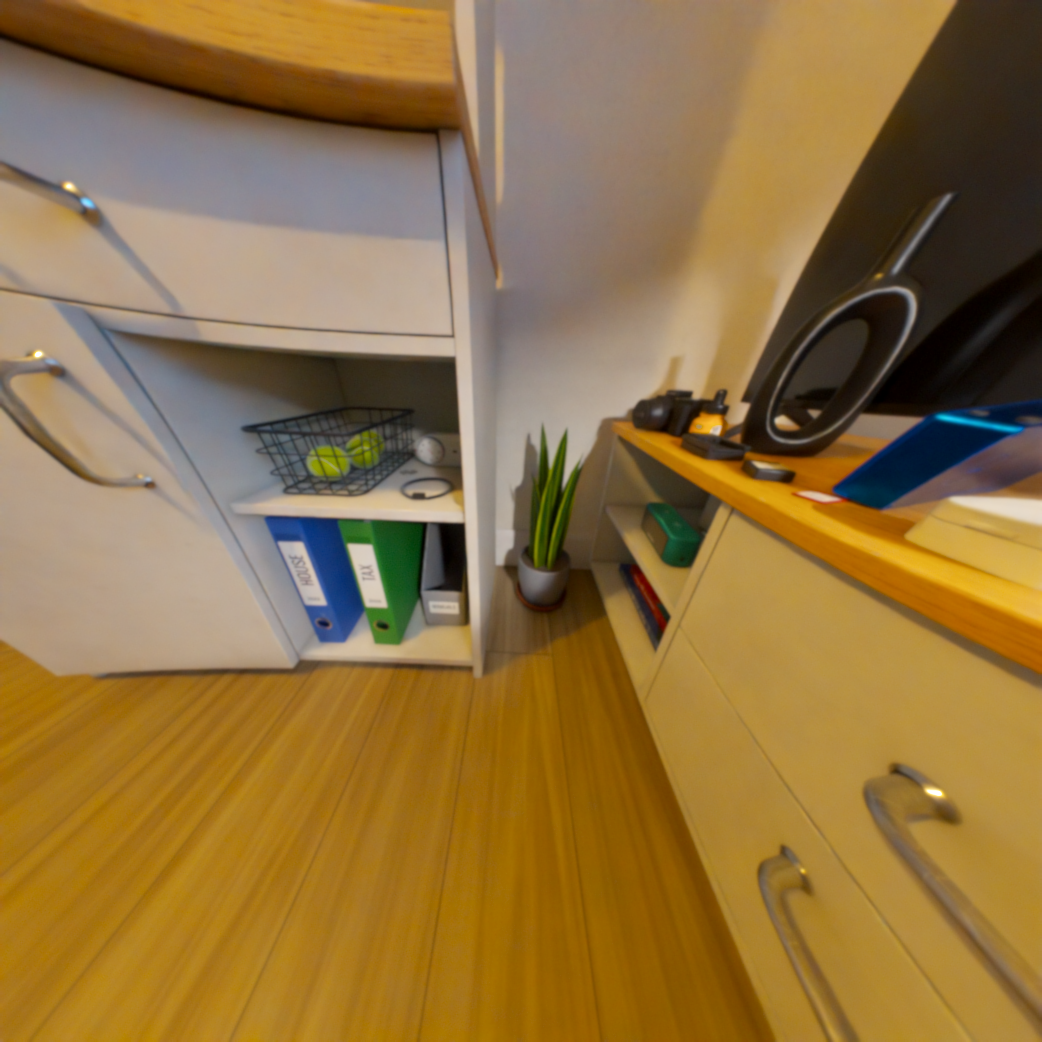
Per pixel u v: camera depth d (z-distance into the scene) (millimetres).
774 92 504
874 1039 237
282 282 295
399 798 446
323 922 368
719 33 484
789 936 237
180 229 285
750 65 494
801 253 579
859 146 528
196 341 357
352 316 304
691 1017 336
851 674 217
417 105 229
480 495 448
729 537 322
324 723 533
